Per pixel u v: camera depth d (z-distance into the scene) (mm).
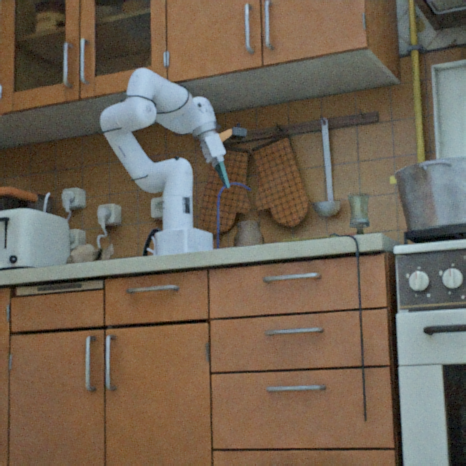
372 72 2782
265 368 2317
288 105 3034
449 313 2114
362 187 2891
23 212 2738
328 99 2978
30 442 2569
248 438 2310
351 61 2687
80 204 3275
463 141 2731
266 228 3004
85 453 2494
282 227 2982
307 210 2910
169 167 2662
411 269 2200
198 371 2391
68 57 2996
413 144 2843
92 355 2526
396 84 2893
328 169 2927
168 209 2642
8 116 3107
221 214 3025
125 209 3231
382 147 2882
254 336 2341
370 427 2190
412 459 2103
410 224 2284
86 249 2665
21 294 2650
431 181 2210
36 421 2571
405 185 2279
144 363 2458
